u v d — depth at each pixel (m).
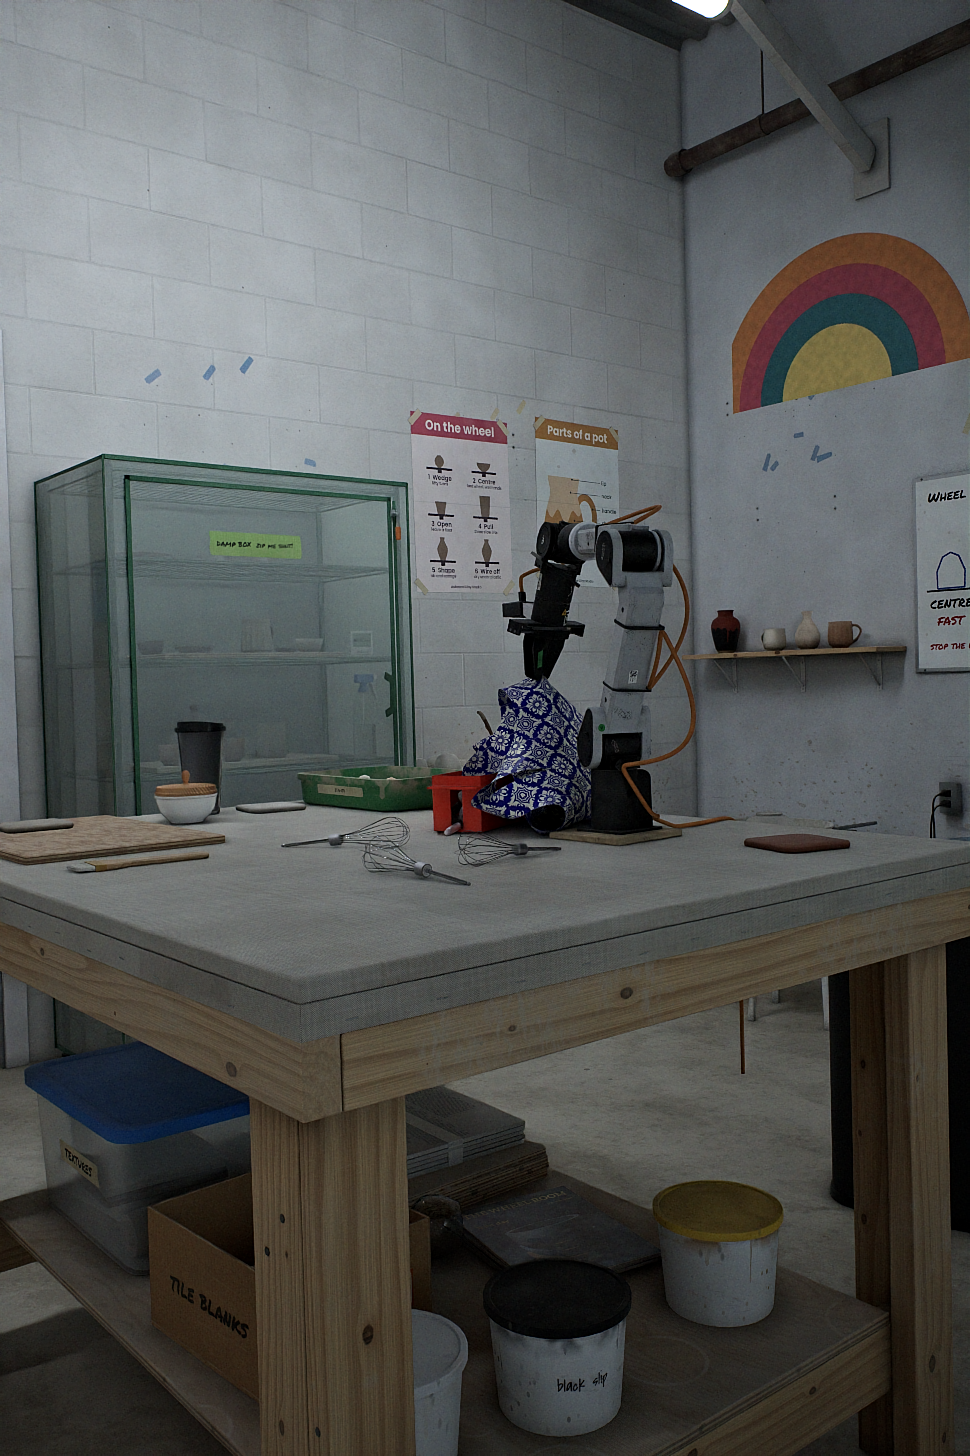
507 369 4.837
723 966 1.314
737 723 5.344
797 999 4.162
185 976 1.150
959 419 4.496
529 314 4.907
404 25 4.527
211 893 1.414
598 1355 1.394
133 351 3.884
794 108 4.788
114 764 3.304
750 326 5.209
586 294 5.101
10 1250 2.062
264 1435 1.150
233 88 4.097
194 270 4.012
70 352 3.759
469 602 4.722
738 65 5.206
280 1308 1.116
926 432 4.600
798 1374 1.522
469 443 4.718
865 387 4.793
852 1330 1.600
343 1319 1.065
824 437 4.946
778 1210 1.663
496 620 4.806
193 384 4.011
